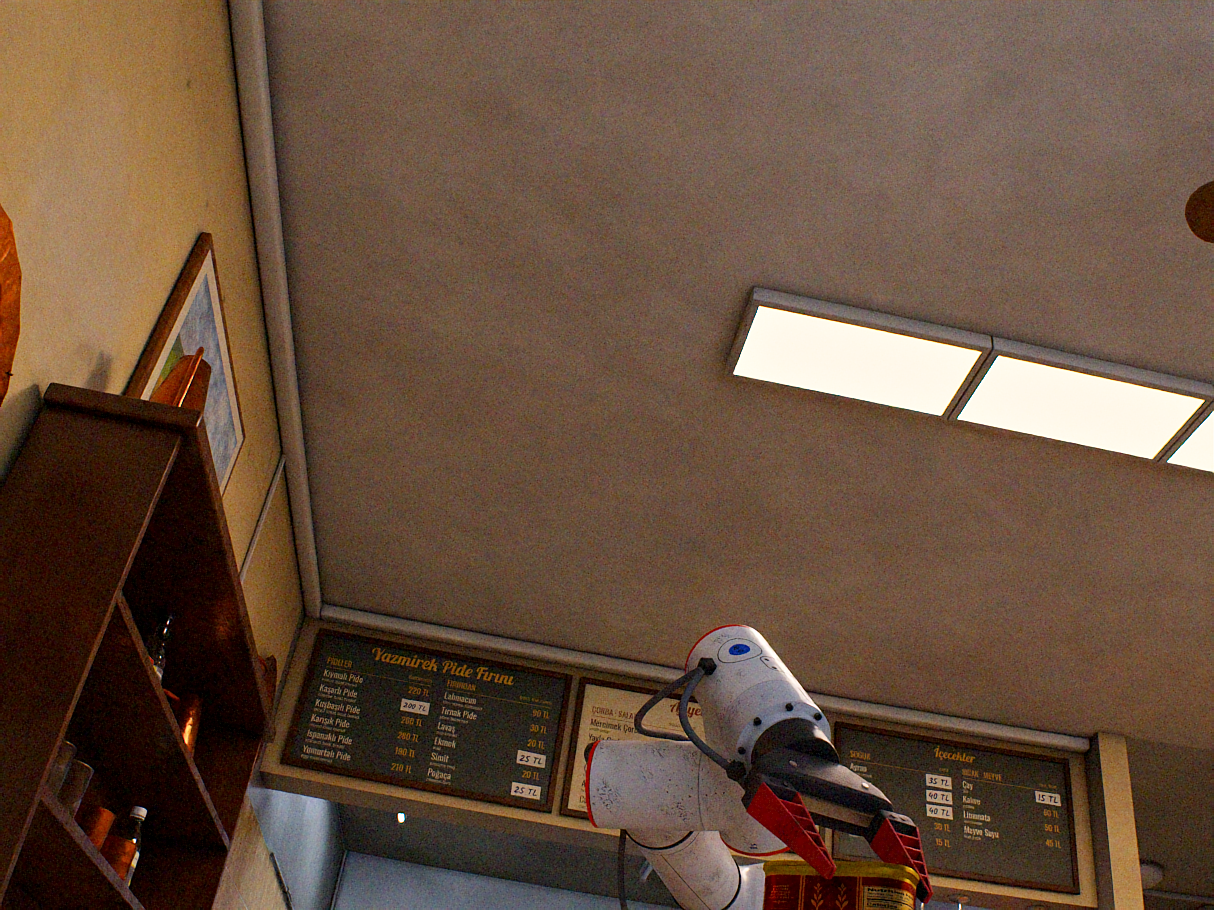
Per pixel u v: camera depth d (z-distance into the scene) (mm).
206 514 1947
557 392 3174
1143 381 2778
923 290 2691
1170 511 3258
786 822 753
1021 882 4188
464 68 2348
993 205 2459
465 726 4236
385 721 4200
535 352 3050
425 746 4169
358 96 2437
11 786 1411
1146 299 2615
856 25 2154
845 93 2282
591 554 3847
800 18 2158
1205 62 2103
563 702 4342
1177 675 4040
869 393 2946
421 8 2242
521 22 2243
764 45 2217
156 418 1737
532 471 3497
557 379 3129
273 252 2788
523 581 4053
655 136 2431
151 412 1741
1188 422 2876
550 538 3797
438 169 2578
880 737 4458
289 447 3468
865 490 3363
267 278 2867
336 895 7019
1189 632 3789
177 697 2415
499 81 2364
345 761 4091
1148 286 2582
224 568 2099
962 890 4177
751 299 2749
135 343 2125
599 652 4430
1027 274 2605
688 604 4039
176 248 2243
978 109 2268
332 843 6532
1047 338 2763
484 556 3947
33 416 1748
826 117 2335
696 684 942
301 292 2970
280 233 2767
